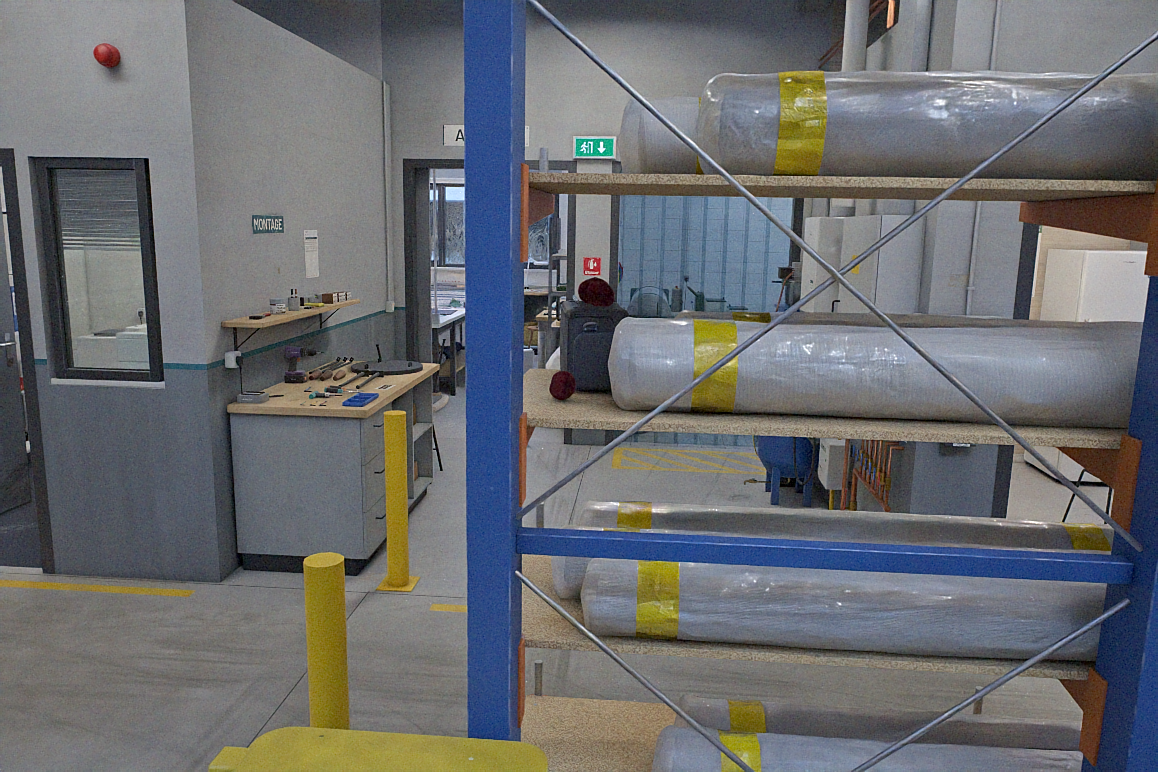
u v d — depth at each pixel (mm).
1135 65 3581
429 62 6802
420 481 5750
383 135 6745
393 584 4343
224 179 4277
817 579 1666
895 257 3947
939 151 1512
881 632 1618
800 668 3628
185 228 4052
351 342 6178
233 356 4337
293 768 1392
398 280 7140
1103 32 3569
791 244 6848
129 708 3238
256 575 4470
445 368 9626
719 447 7260
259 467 4410
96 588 4277
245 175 4495
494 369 1453
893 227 3924
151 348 4185
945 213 3751
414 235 7122
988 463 3931
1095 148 1491
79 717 3174
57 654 3627
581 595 1723
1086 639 1593
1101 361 1549
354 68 6052
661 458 6879
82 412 4265
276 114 4837
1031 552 1522
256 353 4689
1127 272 6029
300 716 3207
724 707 2025
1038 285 6717
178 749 2994
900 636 1615
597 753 2078
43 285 4189
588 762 2043
